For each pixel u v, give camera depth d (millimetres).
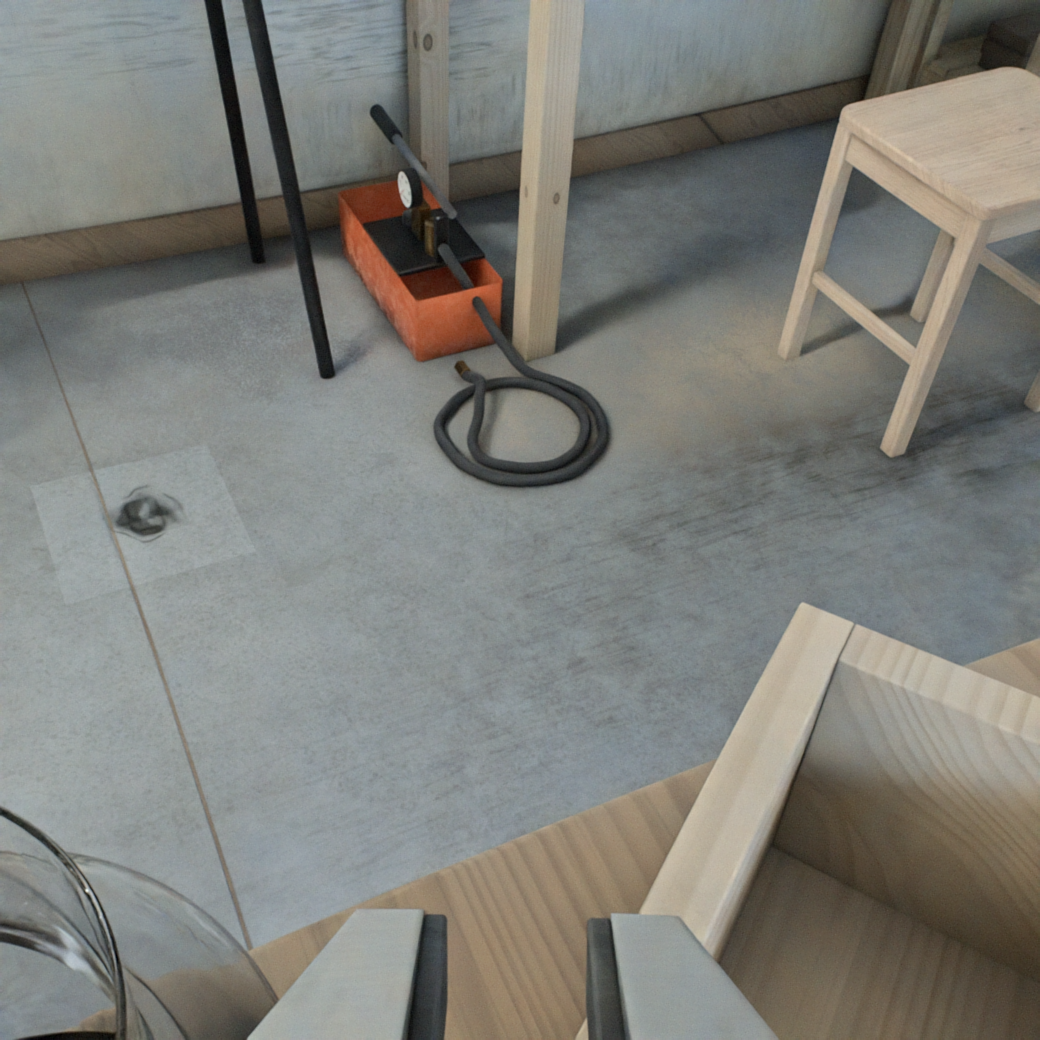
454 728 1550
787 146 2749
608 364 2140
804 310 2090
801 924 435
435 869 1406
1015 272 2042
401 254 2116
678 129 2670
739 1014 85
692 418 2036
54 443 1927
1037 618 1732
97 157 2169
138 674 1598
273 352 2128
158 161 2219
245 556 1762
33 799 1460
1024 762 366
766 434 2011
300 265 1942
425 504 1857
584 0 1730
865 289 2337
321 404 2026
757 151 2730
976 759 375
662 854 473
